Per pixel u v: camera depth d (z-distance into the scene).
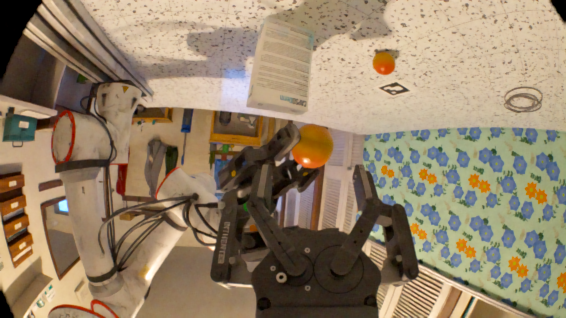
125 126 0.363
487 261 0.420
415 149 0.794
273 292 0.101
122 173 2.107
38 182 0.425
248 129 2.977
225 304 1.672
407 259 0.107
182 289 1.727
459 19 0.125
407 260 0.107
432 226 0.689
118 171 2.072
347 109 0.683
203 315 1.431
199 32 0.246
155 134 2.388
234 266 0.117
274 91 0.245
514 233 0.335
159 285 1.657
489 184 0.454
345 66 0.366
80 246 0.212
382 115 0.680
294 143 0.180
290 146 0.182
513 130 0.343
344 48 0.296
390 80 0.386
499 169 0.414
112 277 0.272
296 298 0.099
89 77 0.221
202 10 0.188
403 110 0.572
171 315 1.289
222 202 0.267
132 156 2.266
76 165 0.202
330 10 0.198
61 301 0.432
